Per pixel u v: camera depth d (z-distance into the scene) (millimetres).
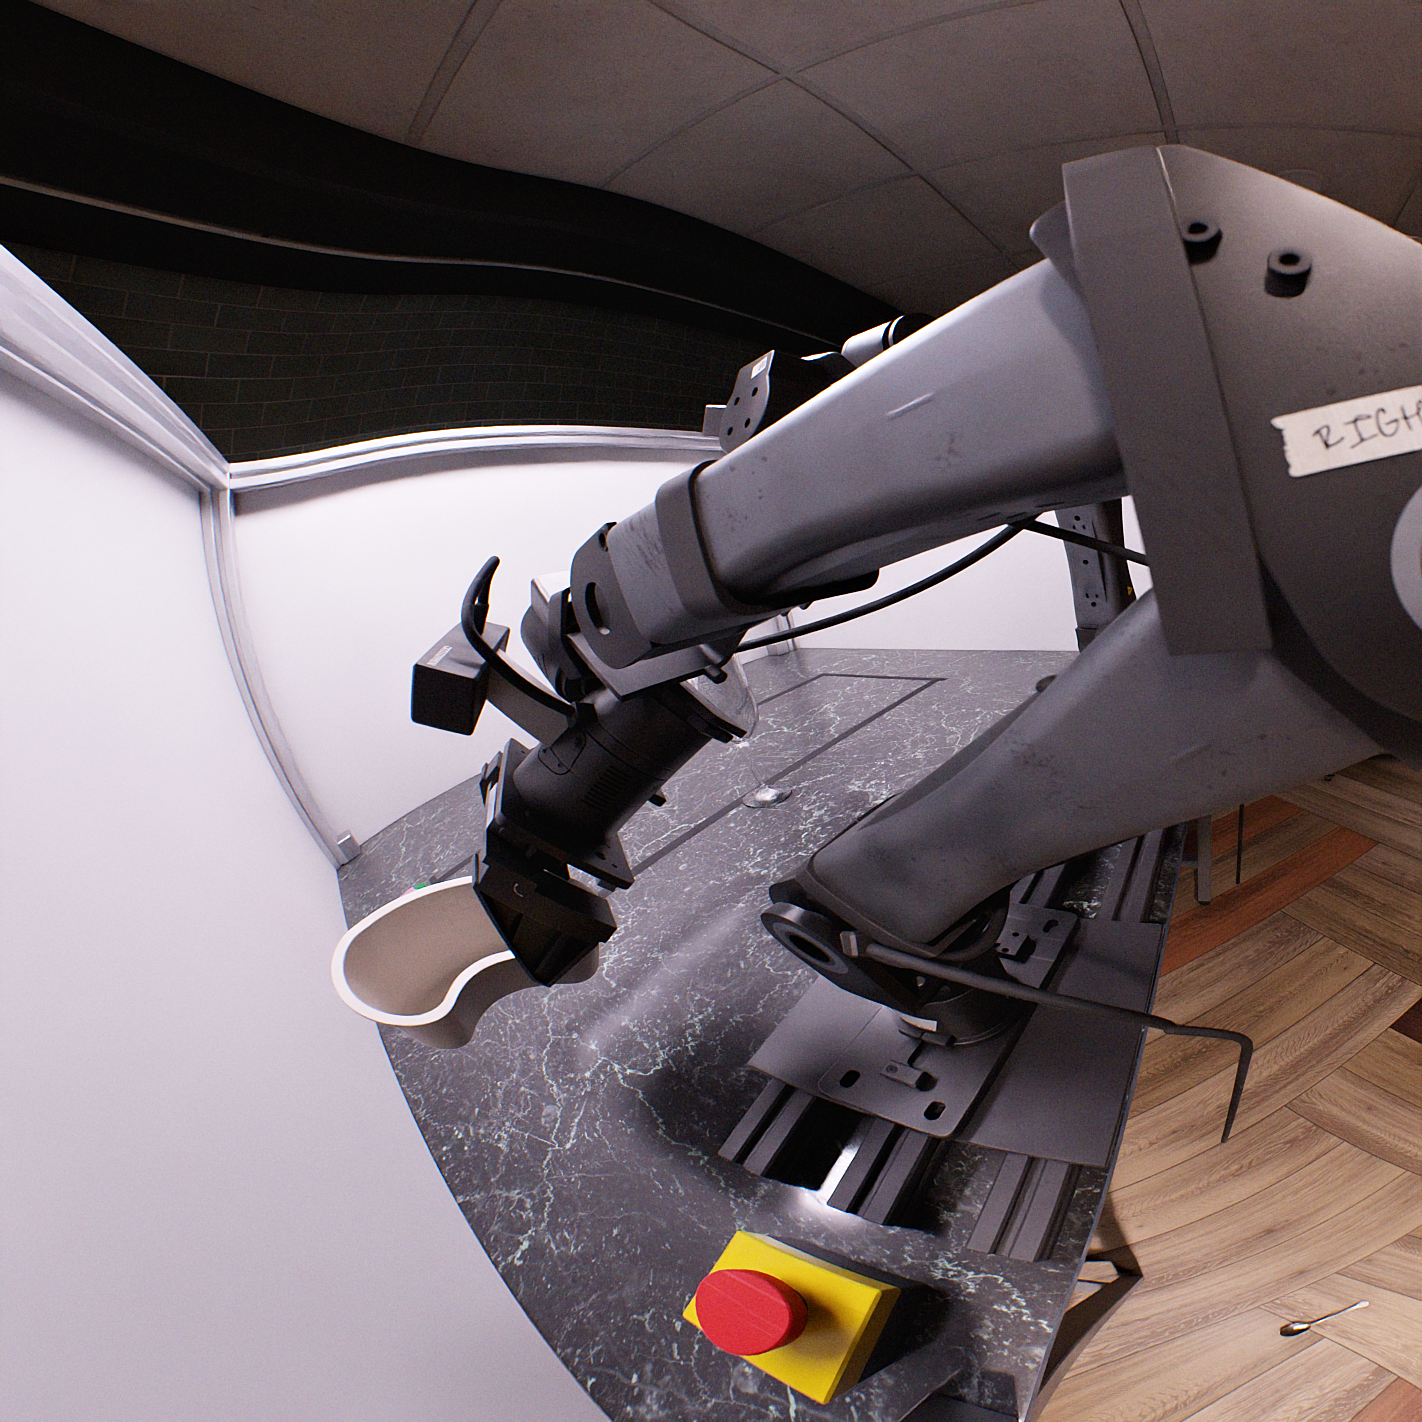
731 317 1406
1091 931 286
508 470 450
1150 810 101
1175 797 99
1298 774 92
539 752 136
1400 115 579
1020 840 112
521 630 161
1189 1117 591
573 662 156
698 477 100
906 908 136
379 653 215
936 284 1555
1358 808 1707
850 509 92
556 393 910
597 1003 146
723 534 102
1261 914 1212
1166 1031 172
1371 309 56
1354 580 68
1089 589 583
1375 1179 364
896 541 107
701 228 732
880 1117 124
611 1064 92
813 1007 196
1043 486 87
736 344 1629
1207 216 55
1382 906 1195
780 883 159
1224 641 73
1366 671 72
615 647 135
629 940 228
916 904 134
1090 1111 149
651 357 1245
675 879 320
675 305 1145
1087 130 719
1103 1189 108
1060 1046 192
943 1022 174
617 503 701
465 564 397
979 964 197
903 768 574
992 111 590
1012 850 114
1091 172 52
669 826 400
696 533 101
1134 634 91
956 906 131
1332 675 82
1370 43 299
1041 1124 138
